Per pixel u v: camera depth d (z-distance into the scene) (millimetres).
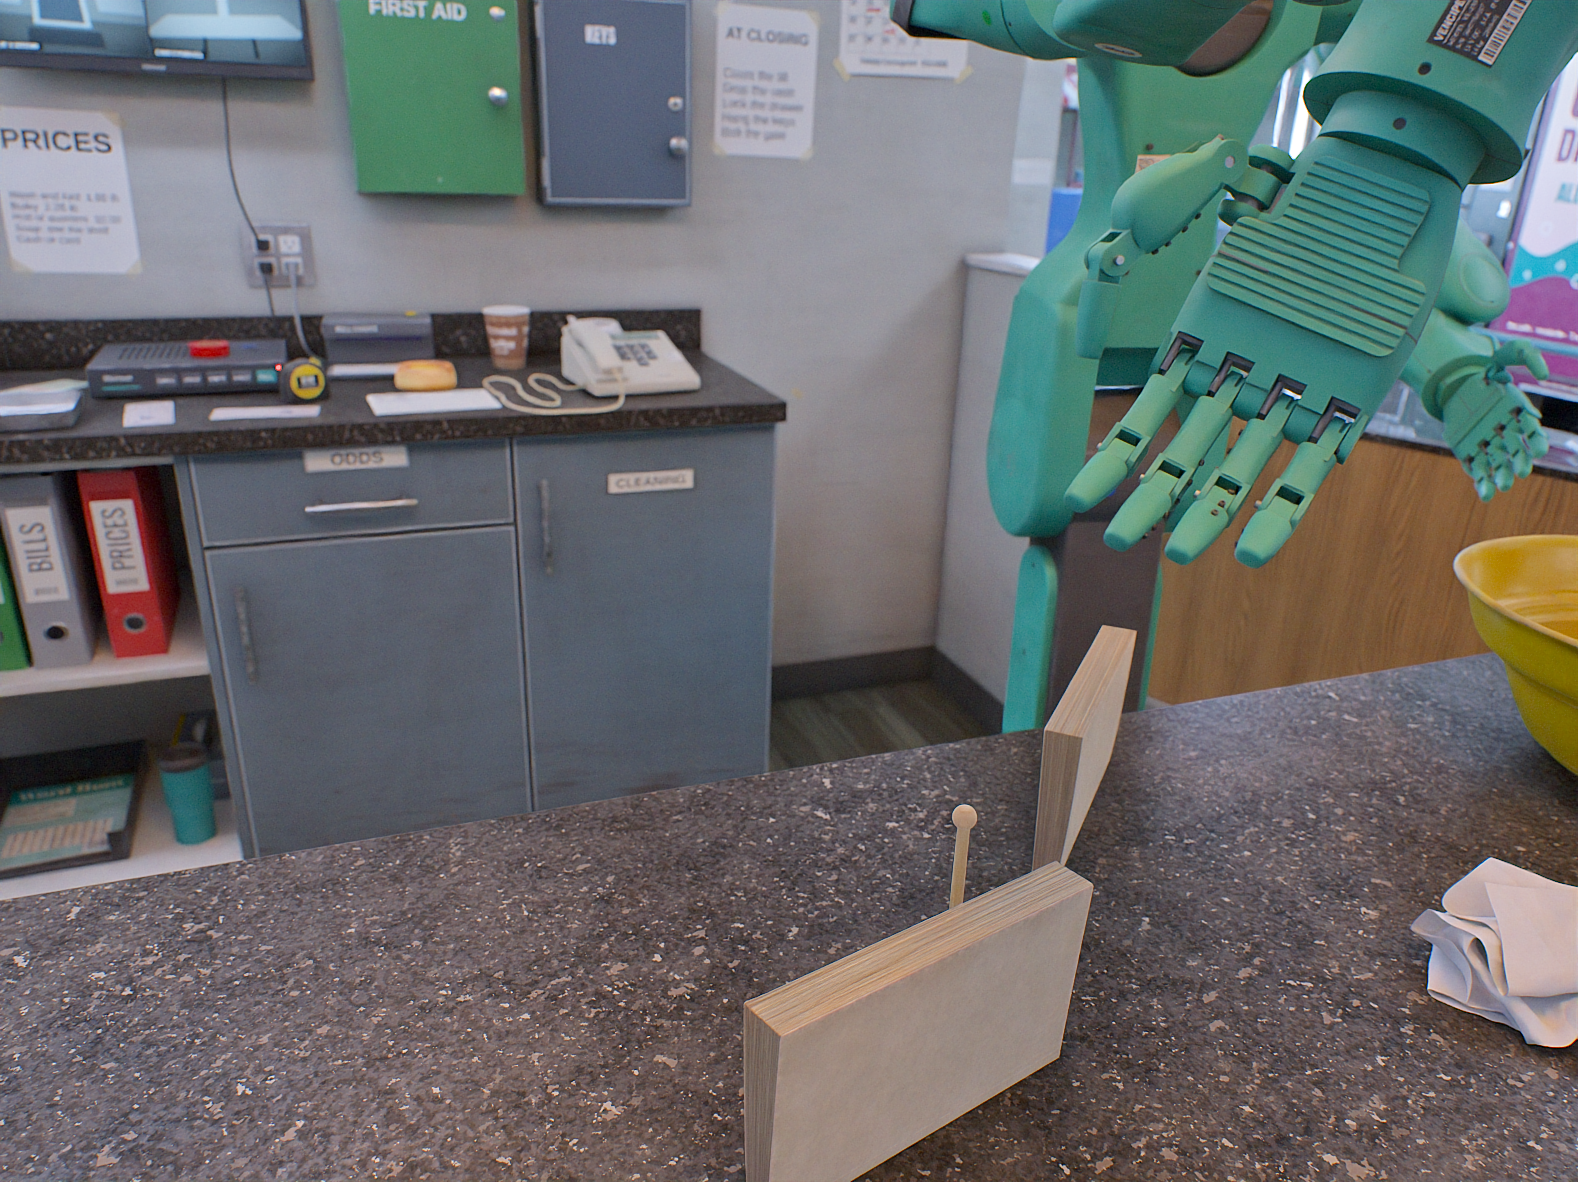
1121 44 693
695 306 2480
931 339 2711
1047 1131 524
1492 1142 527
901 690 3006
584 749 2187
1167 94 982
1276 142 4037
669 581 2123
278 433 1761
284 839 2037
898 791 794
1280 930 666
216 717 2330
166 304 2124
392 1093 532
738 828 745
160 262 2096
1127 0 624
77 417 1739
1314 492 409
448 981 602
